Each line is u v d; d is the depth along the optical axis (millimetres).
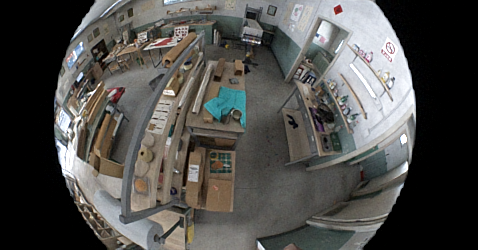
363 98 693
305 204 1302
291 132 1807
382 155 944
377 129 465
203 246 809
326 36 2989
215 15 3092
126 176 213
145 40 1983
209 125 787
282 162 1702
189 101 907
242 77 1126
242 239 959
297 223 1105
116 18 1512
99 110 788
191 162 773
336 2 531
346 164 1771
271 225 1111
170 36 2101
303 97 1372
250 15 2819
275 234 1011
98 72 1907
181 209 780
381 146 777
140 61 2234
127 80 2179
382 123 393
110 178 920
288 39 2594
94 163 218
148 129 560
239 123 831
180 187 723
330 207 1183
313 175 1607
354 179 1525
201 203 794
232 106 895
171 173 606
